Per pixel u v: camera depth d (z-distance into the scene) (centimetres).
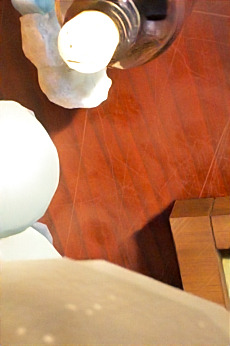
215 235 33.3
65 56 21.9
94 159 34.9
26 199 12.9
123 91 33.1
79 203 36.1
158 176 34.5
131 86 32.9
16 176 12.7
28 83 34.0
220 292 34.6
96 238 36.8
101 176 35.2
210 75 31.9
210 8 30.7
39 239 15.7
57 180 13.7
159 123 33.4
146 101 33.1
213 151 33.4
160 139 33.7
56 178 13.6
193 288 34.8
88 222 36.5
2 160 12.6
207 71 31.8
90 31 21.4
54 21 29.3
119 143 34.2
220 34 31.0
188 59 31.8
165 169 34.3
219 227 33.1
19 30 32.9
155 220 35.6
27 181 12.8
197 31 31.2
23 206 13.0
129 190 35.2
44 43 29.4
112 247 36.8
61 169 35.5
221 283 34.4
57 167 13.6
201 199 34.4
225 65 31.6
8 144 12.7
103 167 35.0
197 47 31.5
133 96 33.1
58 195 36.2
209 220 33.1
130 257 36.8
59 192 36.1
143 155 34.2
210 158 33.6
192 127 33.1
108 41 21.4
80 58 21.8
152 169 34.5
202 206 33.8
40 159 13.0
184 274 34.6
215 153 33.4
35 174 12.9
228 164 33.5
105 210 36.0
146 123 33.5
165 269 36.7
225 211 33.0
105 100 33.5
